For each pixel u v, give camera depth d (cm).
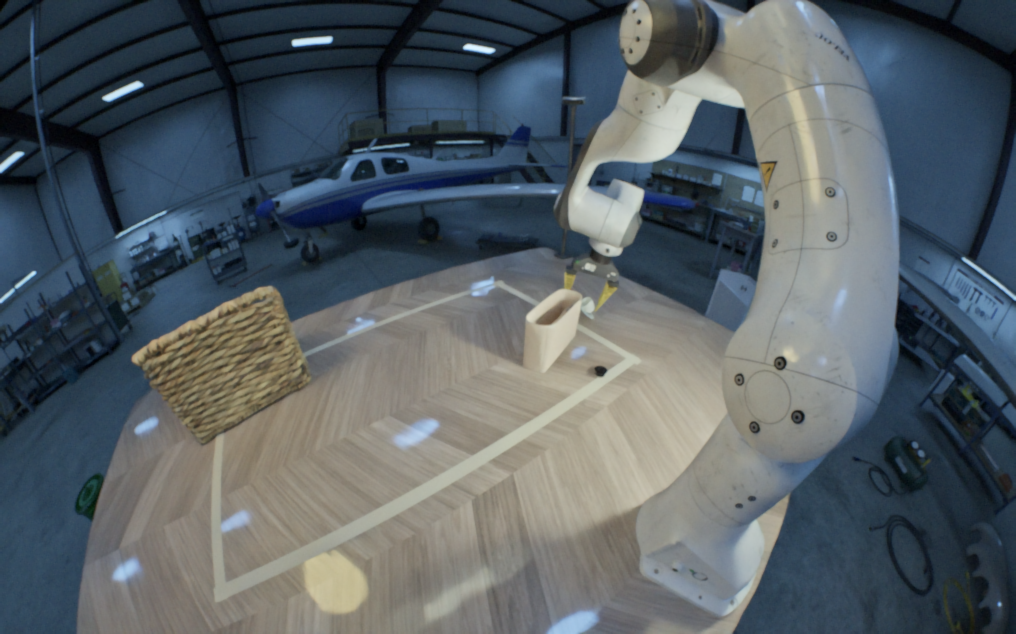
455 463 46.7
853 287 9.0
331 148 891.0
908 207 212.6
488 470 45.9
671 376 64.7
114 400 147.9
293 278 371.4
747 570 24.1
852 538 85.0
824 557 83.6
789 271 12.4
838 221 9.4
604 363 68.1
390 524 37.5
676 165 625.2
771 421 11.9
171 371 33.5
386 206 388.4
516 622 27.9
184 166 525.8
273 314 47.0
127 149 315.0
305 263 414.3
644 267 391.8
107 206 331.3
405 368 65.6
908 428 135.3
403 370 65.0
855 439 139.0
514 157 715.9
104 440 109.2
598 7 459.4
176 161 491.8
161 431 43.0
